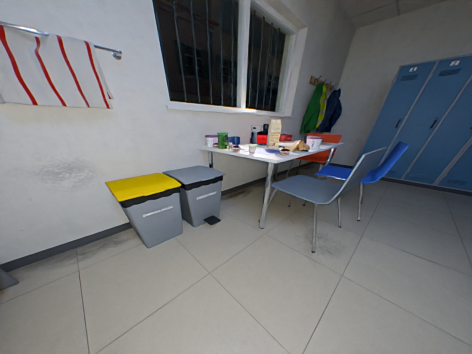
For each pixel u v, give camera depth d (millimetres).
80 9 673
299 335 612
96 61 713
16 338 594
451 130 1772
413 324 650
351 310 696
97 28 724
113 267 890
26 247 868
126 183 910
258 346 580
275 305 712
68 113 771
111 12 732
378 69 2267
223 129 1432
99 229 1080
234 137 1406
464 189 1864
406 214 1461
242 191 1920
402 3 1788
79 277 830
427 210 1535
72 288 775
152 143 1081
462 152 1776
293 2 1376
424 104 1833
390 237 1156
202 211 1200
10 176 731
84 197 950
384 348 579
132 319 655
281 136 1771
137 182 927
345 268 901
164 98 1018
